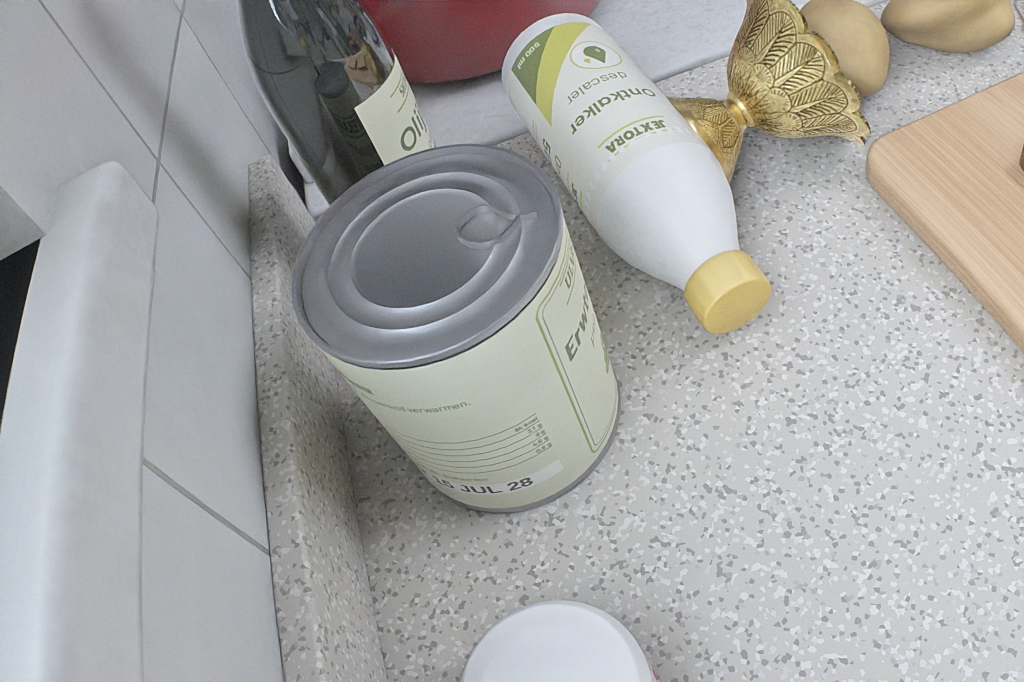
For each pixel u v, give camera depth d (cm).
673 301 37.0
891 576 26.7
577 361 28.4
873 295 33.9
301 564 27.4
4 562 14.2
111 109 28.4
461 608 31.0
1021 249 31.1
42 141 22.5
